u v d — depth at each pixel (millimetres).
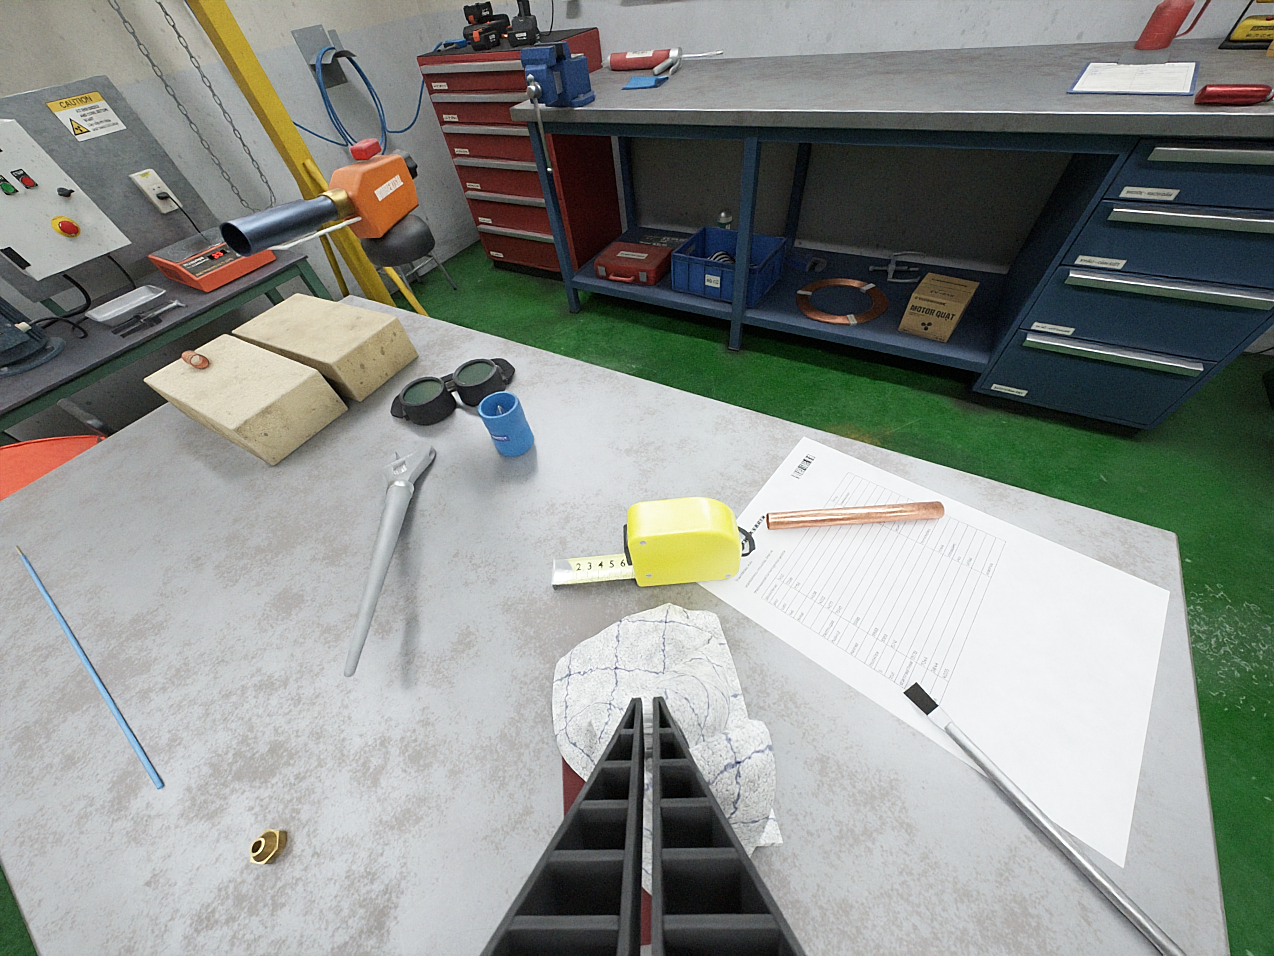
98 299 1613
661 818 121
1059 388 1441
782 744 300
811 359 1892
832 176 1917
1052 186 1601
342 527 463
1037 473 1414
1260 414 1462
